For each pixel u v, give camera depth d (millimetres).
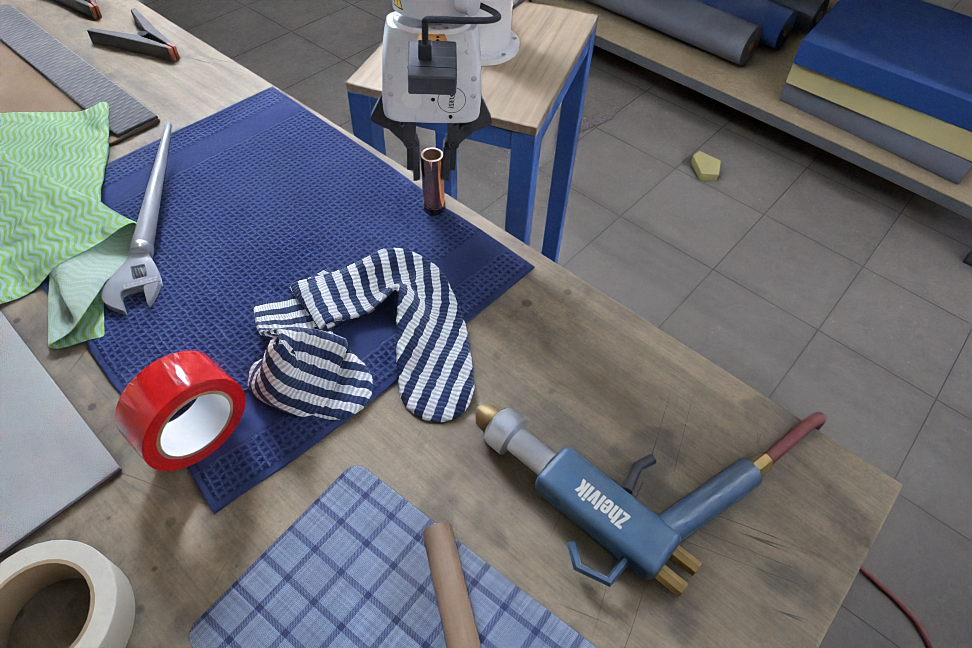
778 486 574
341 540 533
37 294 688
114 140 847
